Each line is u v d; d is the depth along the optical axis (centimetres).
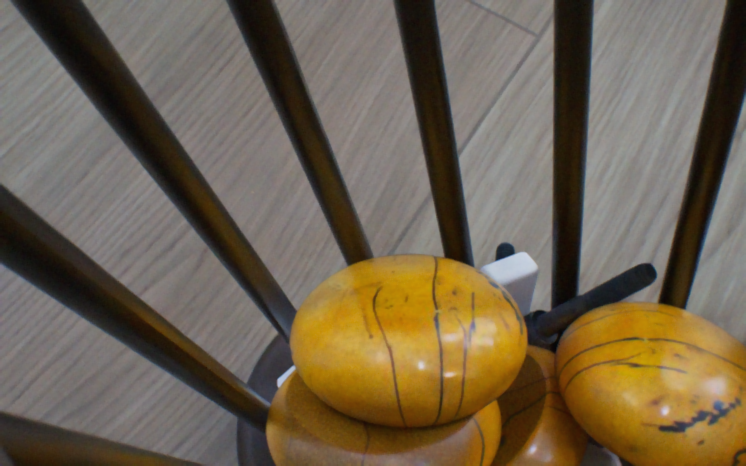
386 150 55.4
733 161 55.4
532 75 57.5
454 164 36.9
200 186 30.3
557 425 38.3
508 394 40.6
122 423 49.0
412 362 34.7
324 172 35.5
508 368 35.9
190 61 57.6
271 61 30.1
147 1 59.3
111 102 25.1
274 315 40.0
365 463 34.8
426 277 37.4
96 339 50.7
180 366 30.3
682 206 37.2
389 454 34.9
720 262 52.9
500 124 56.2
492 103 56.7
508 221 53.7
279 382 44.8
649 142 55.8
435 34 31.9
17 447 14.6
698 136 34.4
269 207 53.9
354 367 35.1
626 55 58.2
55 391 49.6
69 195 54.0
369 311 36.1
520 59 58.0
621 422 34.9
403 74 57.4
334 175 36.0
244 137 55.6
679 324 37.5
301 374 37.0
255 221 53.5
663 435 34.3
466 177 54.8
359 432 36.0
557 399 39.0
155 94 56.7
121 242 52.9
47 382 49.8
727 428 34.5
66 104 56.4
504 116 56.4
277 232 53.3
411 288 36.8
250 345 50.7
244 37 29.4
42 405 49.3
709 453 34.3
